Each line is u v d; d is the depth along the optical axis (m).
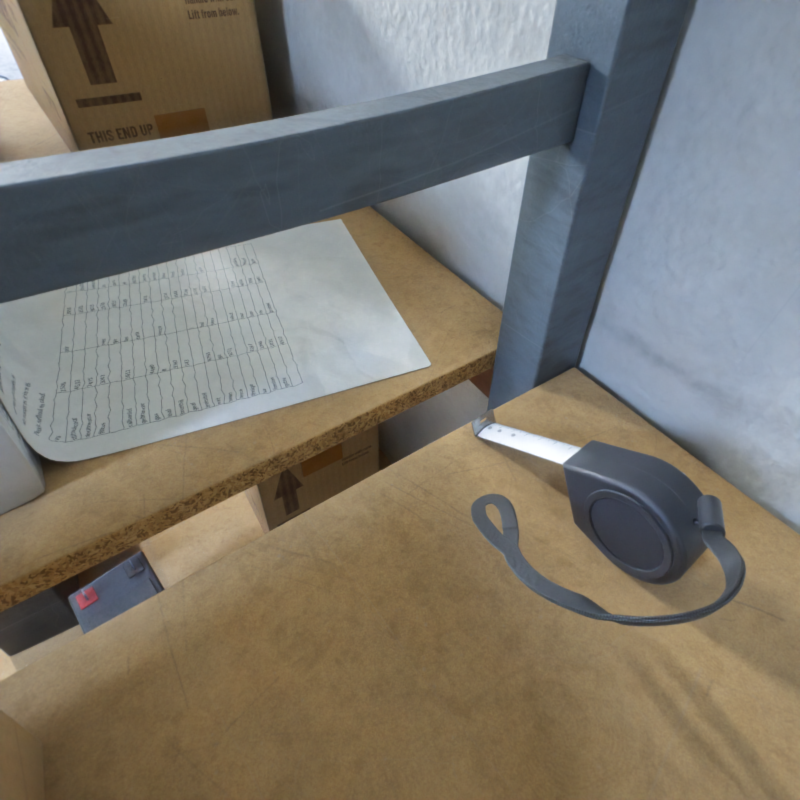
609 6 0.229
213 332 0.387
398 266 0.455
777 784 0.209
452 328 0.396
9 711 0.223
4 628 0.547
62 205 0.160
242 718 0.219
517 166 0.360
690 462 0.311
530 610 0.249
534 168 0.289
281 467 0.318
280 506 0.590
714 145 0.256
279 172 0.188
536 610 0.249
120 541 0.281
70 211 0.162
